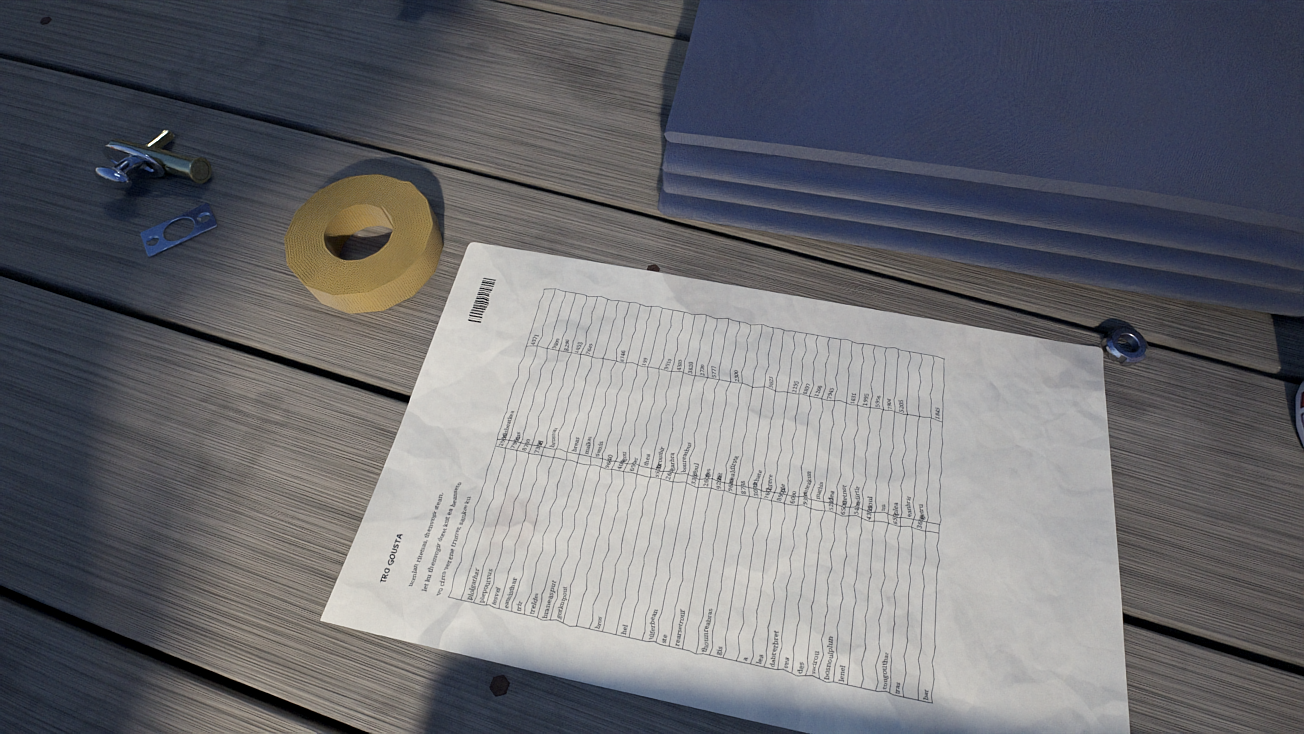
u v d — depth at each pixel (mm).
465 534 394
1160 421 418
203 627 375
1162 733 347
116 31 577
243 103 539
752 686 359
